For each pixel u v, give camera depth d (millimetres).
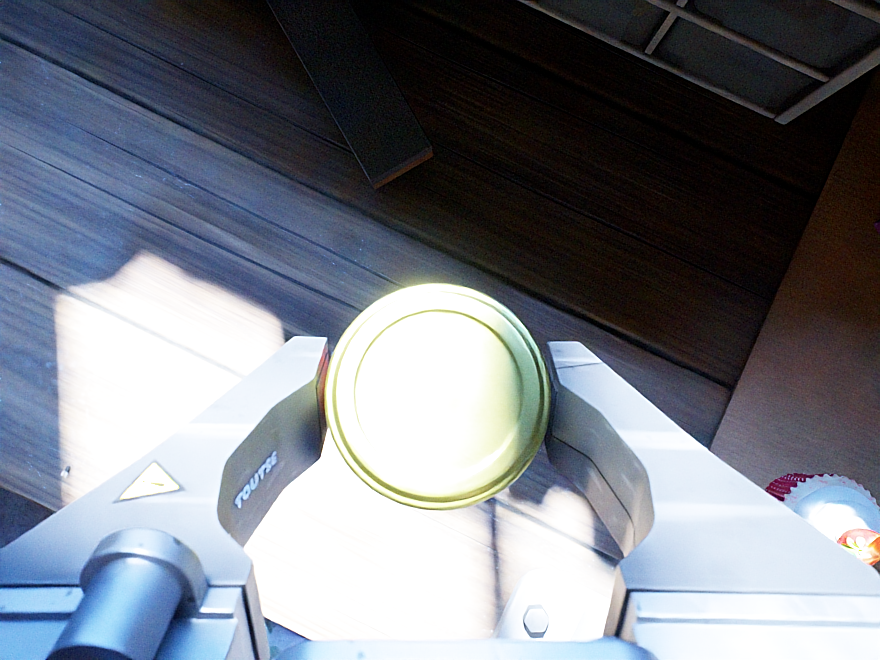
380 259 441
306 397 144
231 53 446
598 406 137
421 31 443
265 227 443
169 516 105
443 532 438
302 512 441
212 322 443
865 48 286
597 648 74
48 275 446
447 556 438
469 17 443
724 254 437
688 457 123
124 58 447
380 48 444
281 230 443
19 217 447
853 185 431
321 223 443
